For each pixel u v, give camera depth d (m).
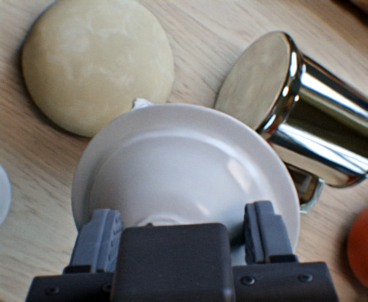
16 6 0.498
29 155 0.493
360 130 0.502
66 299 0.190
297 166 0.516
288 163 0.514
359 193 0.606
